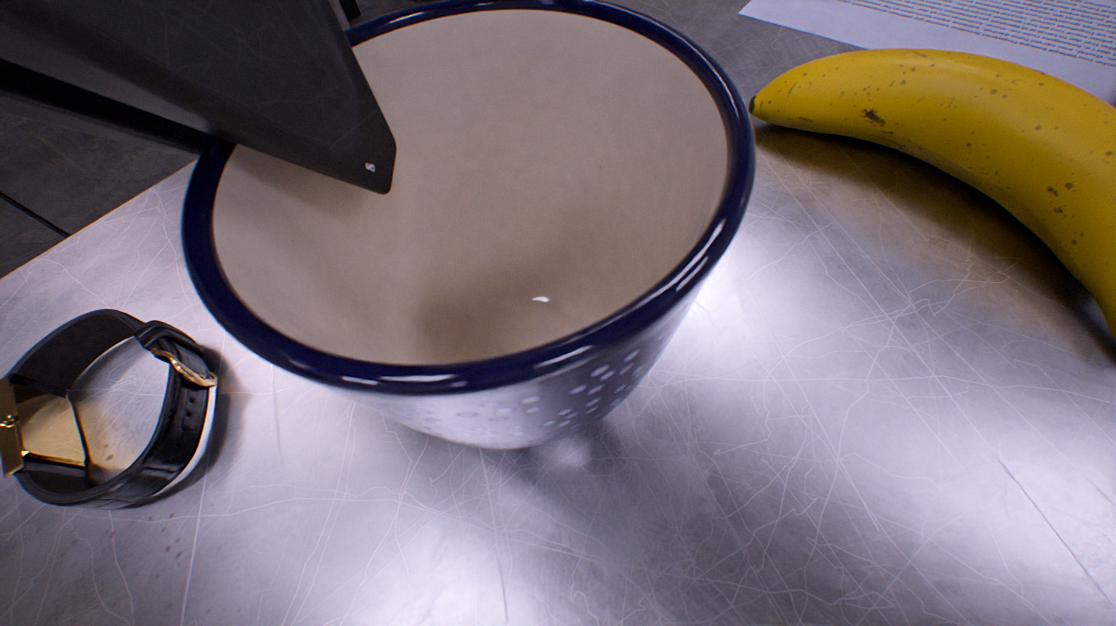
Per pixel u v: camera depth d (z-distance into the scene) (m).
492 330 0.146
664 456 0.131
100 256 0.193
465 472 0.133
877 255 0.162
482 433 0.069
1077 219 0.142
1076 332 0.141
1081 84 0.203
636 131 0.096
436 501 0.129
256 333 0.051
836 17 0.248
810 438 0.130
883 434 0.129
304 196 0.089
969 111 0.156
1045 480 0.120
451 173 0.120
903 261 0.160
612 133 0.102
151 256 0.191
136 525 0.132
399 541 0.124
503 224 0.137
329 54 0.079
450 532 0.125
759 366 0.143
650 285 0.108
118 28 0.056
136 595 0.122
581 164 0.116
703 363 0.145
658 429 0.135
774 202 0.180
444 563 0.121
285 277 0.077
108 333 0.161
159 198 0.211
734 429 0.133
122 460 0.143
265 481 0.136
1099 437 0.125
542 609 0.113
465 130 0.112
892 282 0.156
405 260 0.123
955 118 0.159
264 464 0.139
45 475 0.128
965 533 0.115
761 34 0.245
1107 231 0.136
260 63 0.070
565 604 0.114
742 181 0.057
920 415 0.131
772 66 0.229
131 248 0.194
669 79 0.081
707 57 0.073
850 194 0.179
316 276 0.089
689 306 0.063
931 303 0.151
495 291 0.150
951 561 0.112
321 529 0.128
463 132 0.112
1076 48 0.217
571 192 0.125
